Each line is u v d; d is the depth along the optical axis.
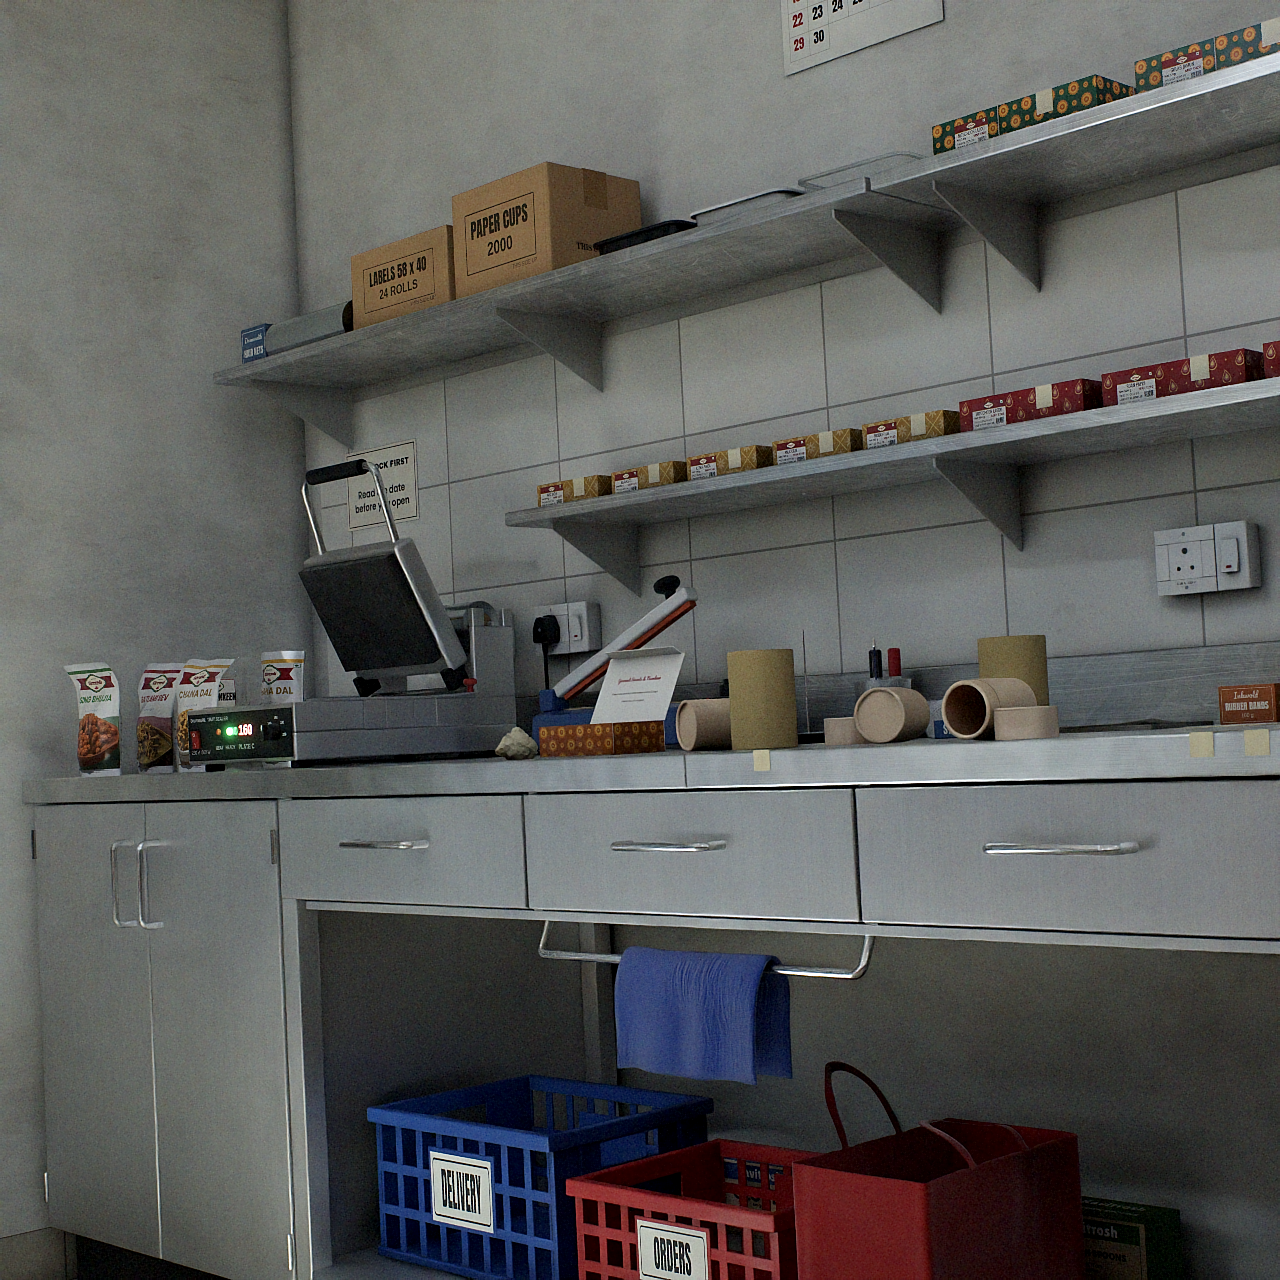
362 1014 2.981
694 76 3.172
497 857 2.540
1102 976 2.639
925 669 2.823
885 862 2.091
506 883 2.528
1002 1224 2.258
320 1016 2.881
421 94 3.671
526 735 2.573
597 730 2.622
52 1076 3.375
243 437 3.837
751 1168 2.905
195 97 3.812
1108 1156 2.633
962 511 2.793
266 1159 2.916
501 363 3.511
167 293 3.739
